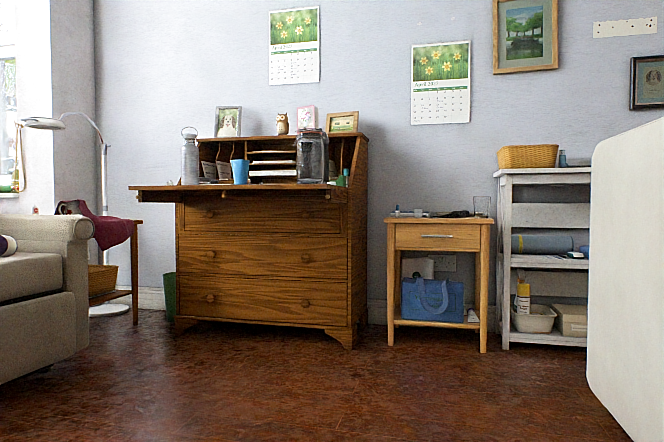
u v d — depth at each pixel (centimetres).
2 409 142.6
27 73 256.4
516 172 195.8
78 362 184.9
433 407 144.4
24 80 257.2
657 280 94.0
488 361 186.7
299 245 205.7
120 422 134.2
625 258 110.4
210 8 262.9
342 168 225.3
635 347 104.4
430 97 233.8
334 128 234.9
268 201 208.6
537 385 162.0
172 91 271.2
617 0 211.9
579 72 217.1
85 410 142.0
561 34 218.3
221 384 162.6
